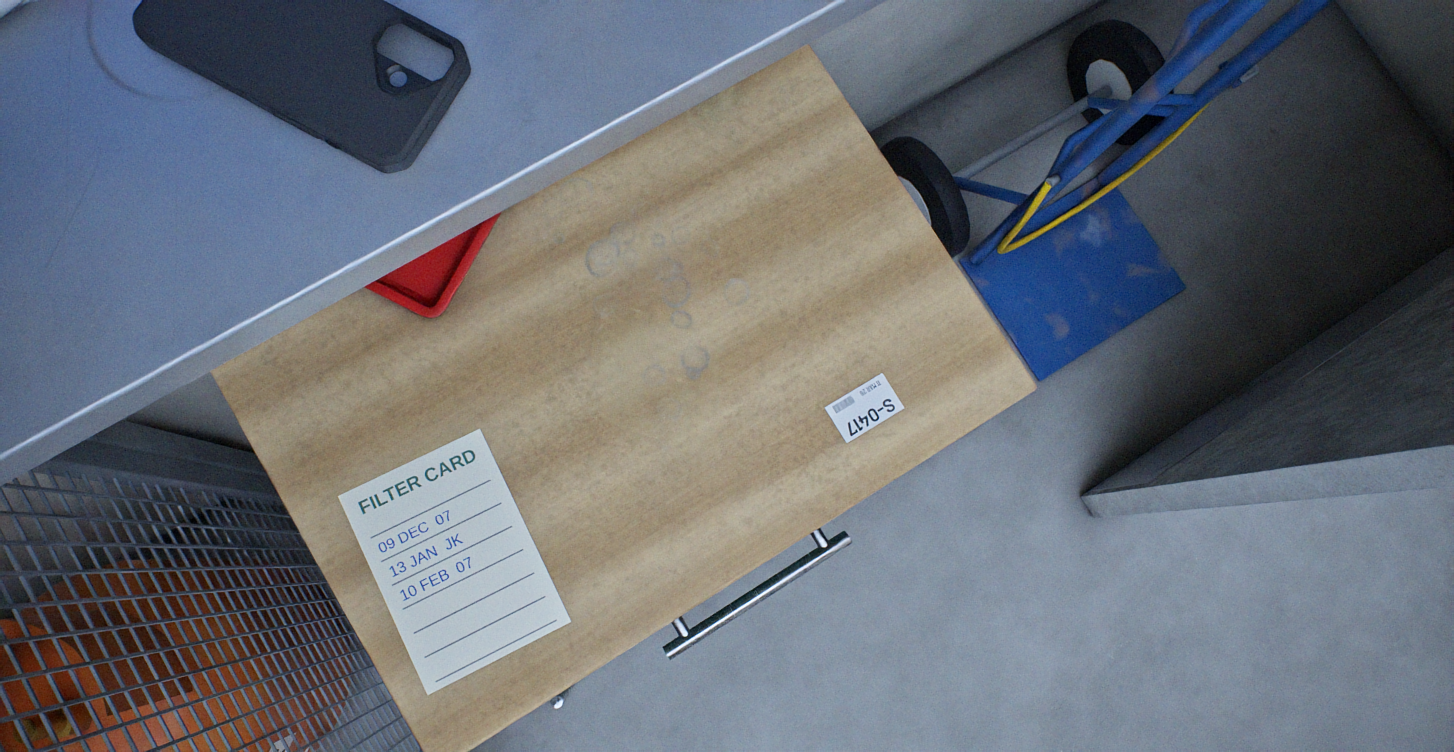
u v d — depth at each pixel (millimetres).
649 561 668
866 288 712
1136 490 1316
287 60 463
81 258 453
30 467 459
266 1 468
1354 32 1672
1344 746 1461
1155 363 1543
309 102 461
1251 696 1463
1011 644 1451
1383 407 992
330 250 462
